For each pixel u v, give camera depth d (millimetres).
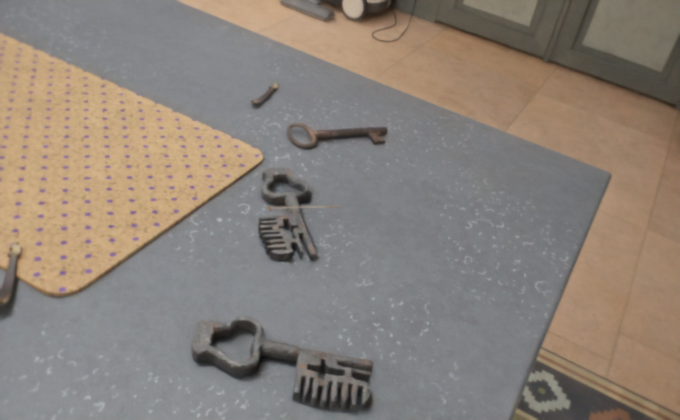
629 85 3259
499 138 893
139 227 610
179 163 704
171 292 558
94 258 568
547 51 3372
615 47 3215
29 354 484
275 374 509
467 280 640
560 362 1689
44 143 689
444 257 663
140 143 721
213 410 474
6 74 787
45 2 980
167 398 475
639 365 1740
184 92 838
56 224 594
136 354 501
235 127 792
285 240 624
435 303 606
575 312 1864
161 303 546
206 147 738
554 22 3292
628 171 2604
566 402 1586
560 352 1726
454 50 3317
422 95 2832
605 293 1958
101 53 881
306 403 492
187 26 1002
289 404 489
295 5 3343
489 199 765
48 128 712
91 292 543
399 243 668
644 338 1829
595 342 1780
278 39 3031
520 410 1540
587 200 803
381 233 676
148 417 460
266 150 764
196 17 1036
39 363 480
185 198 657
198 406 474
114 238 593
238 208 666
